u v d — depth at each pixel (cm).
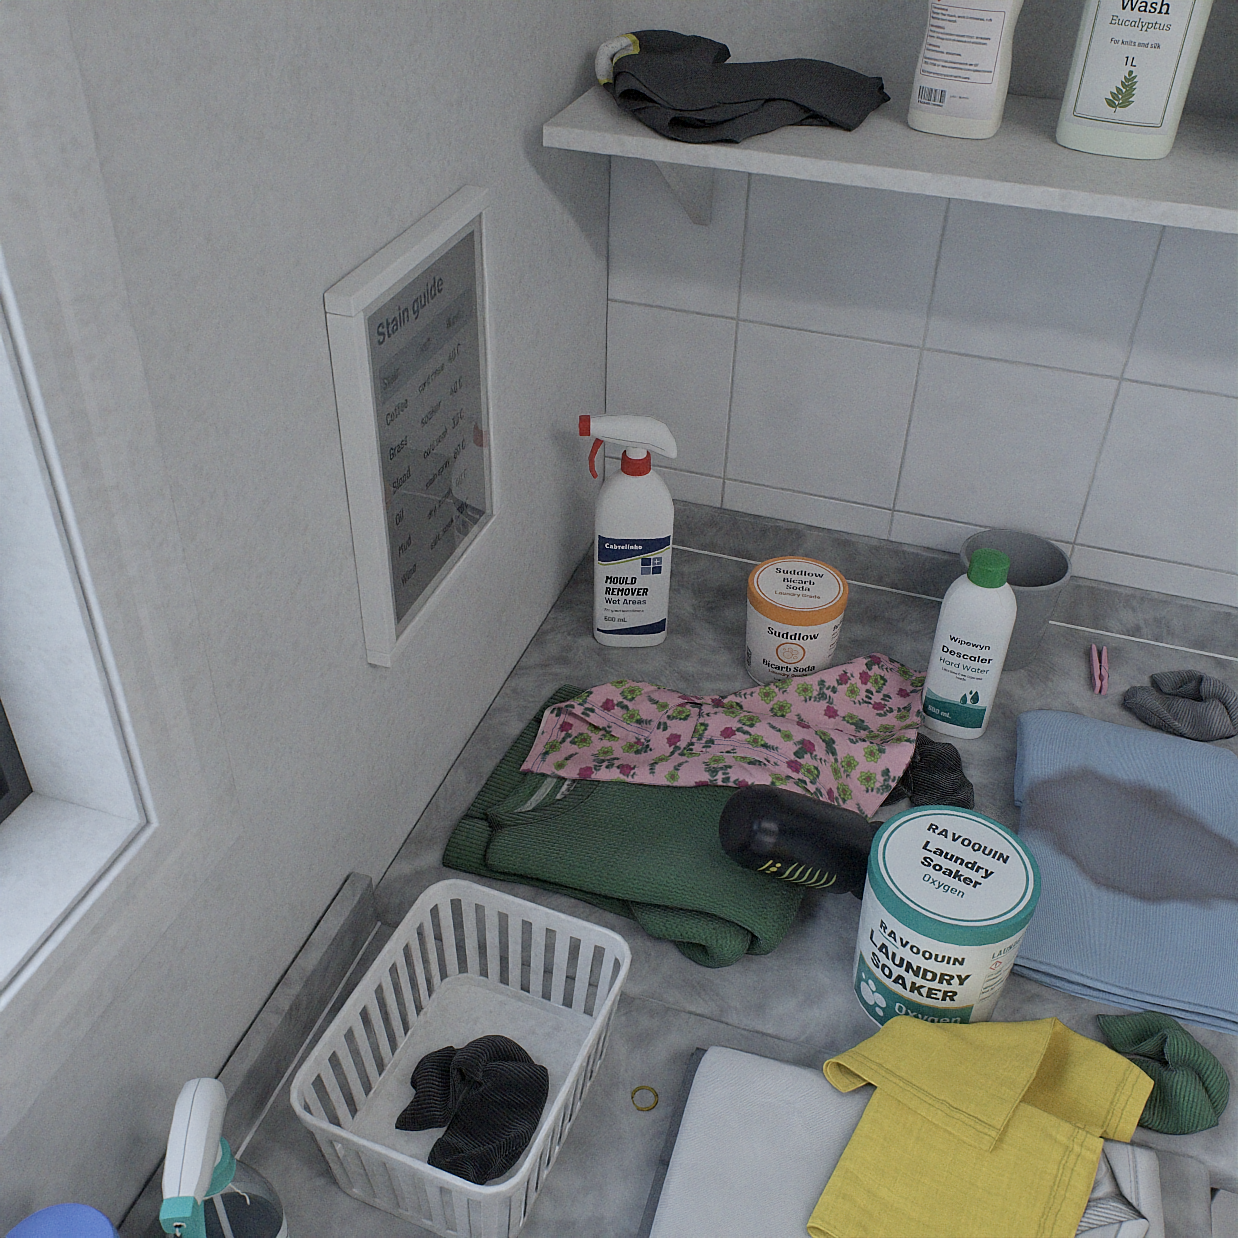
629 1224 89.5
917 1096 91.0
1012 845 98.8
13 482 62.4
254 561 82.2
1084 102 102.3
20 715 73.4
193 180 68.1
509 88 105.3
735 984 105.9
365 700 103.2
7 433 60.6
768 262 134.5
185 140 66.8
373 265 87.1
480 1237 88.2
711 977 106.4
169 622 71.4
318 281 82.6
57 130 55.5
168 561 70.1
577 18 116.6
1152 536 138.4
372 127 85.1
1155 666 140.9
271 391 79.9
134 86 62.2
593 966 107.0
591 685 136.1
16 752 75.5
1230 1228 101.5
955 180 99.1
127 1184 83.2
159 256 66.7
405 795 115.9
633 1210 90.3
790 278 134.7
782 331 138.4
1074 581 143.2
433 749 120.3
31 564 65.5
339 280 85.2
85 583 65.8
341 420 88.7
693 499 154.3
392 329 90.2
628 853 111.9
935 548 147.7
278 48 73.0
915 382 136.9
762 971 107.0
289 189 77.1
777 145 104.0
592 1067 96.4
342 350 85.3
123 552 66.8
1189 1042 98.2
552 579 145.4
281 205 76.7
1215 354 125.5
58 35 54.4
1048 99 116.9
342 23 78.9
